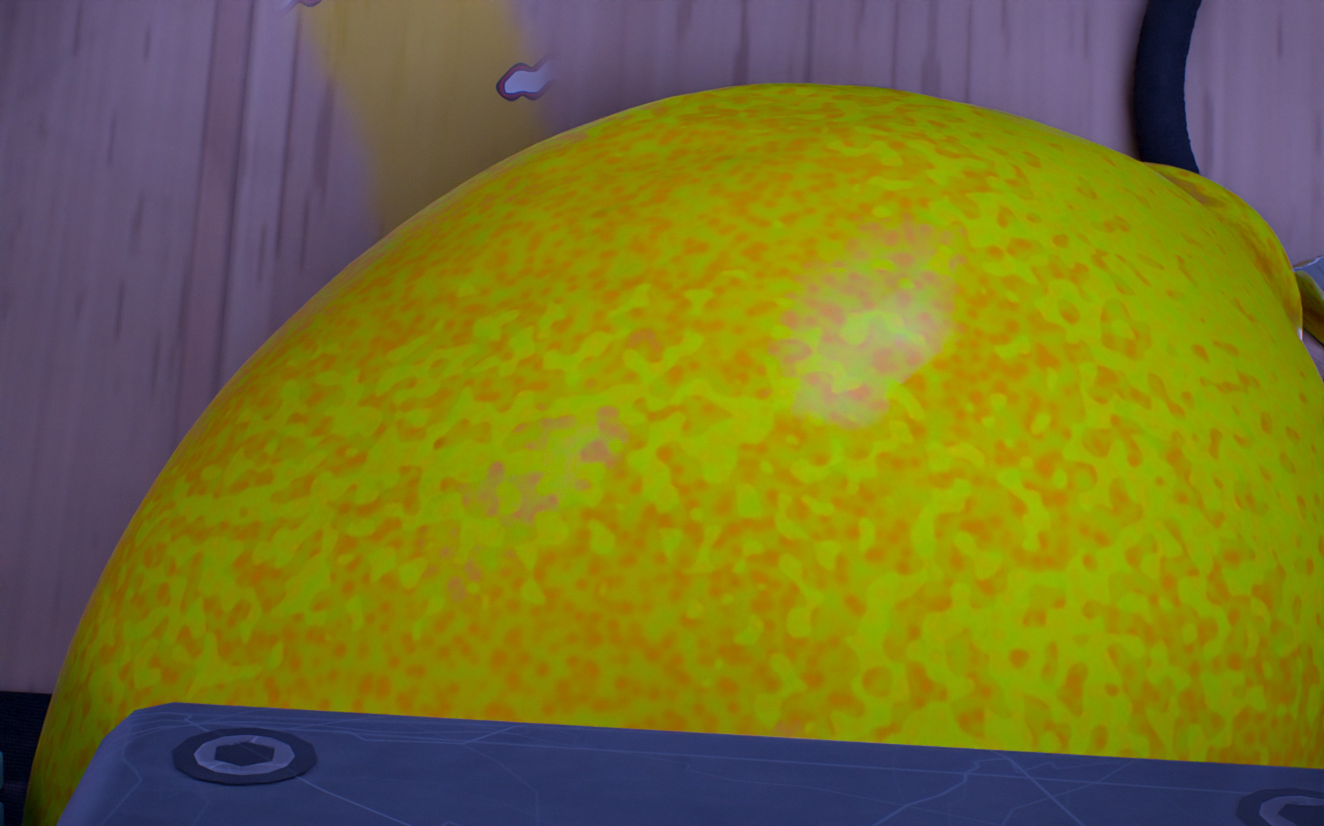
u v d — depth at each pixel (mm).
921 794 63
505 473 146
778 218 153
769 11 226
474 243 159
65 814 61
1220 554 150
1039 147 164
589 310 151
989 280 152
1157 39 224
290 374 159
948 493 144
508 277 156
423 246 163
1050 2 228
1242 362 159
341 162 221
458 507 146
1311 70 228
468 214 163
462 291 156
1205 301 160
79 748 156
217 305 218
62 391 216
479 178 169
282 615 148
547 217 159
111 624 157
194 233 219
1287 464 157
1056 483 147
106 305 217
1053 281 153
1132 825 62
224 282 218
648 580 141
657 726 140
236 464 156
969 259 152
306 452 153
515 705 140
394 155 222
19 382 216
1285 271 183
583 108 224
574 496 144
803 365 146
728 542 142
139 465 215
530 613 141
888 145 159
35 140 220
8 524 213
